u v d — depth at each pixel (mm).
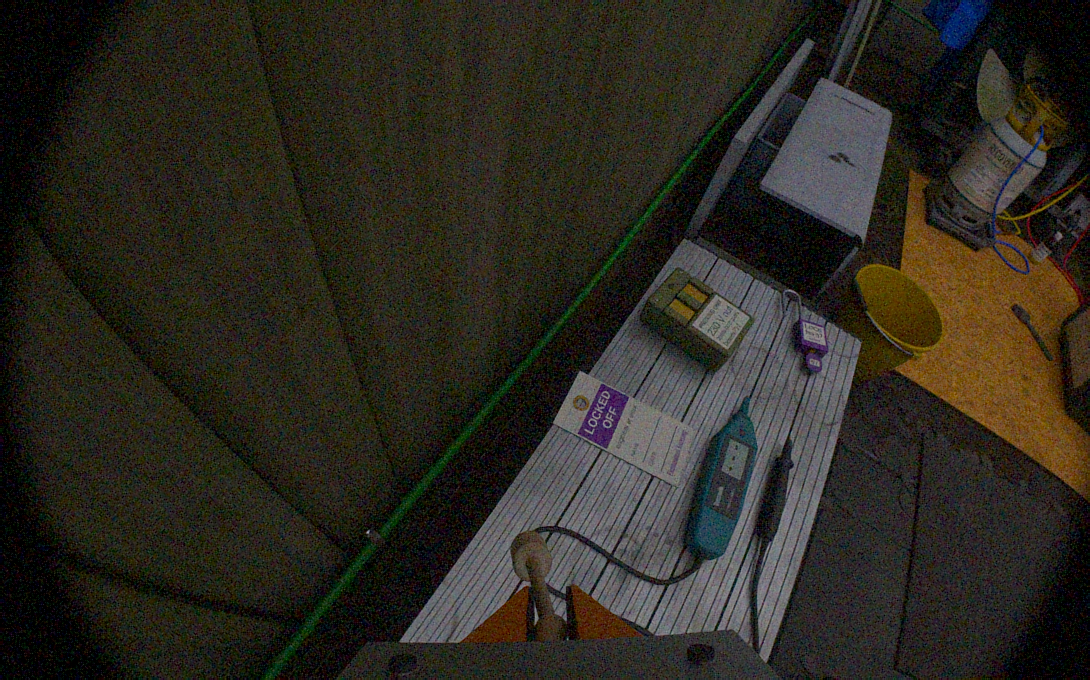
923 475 1149
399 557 835
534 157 452
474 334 570
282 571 448
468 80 302
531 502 478
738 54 1065
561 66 394
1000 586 1012
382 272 338
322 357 323
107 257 166
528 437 1044
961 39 1774
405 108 262
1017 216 2025
